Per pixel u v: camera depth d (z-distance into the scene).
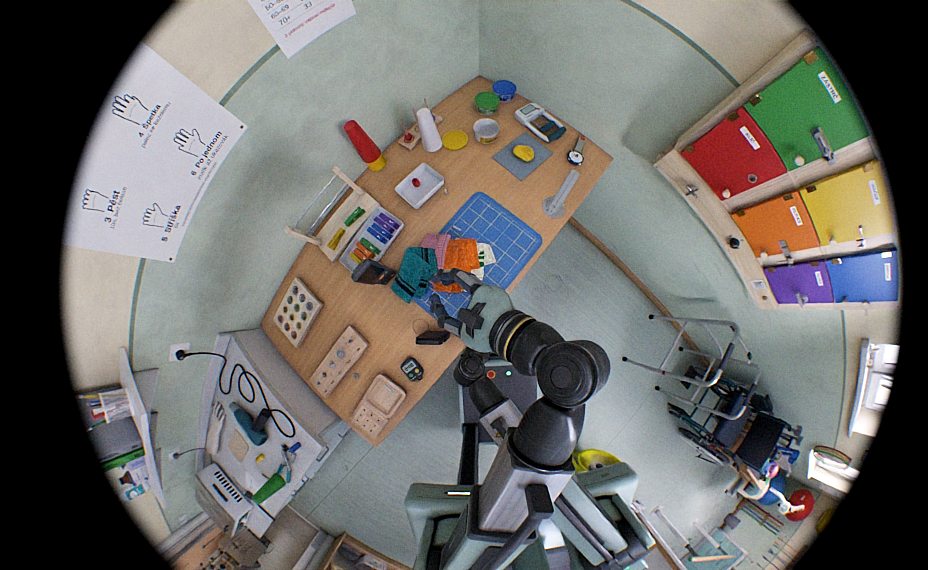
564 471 0.175
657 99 0.444
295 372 0.751
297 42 0.230
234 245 0.457
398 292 0.727
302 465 0.551
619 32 0.328
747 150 0.282
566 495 0.304
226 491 0.442
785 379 0.617
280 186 0.502
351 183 0.659
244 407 0.559
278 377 0.652
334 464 1.397
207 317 0.452
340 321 0.745
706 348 1.298
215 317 0.488
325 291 0.750
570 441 0.177
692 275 0.950
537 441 0.183
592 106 0.646
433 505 0.372
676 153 0.493
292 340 0.710
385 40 0.393
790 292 0.373
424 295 0.750
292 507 1.332
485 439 1.184
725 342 1.040
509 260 0.759
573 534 0.260
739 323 0.825
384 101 0.595
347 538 1.274
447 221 0.768
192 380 0.434
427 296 0.750
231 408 0.511
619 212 1.066
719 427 0.925
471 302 0.285
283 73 0.269
